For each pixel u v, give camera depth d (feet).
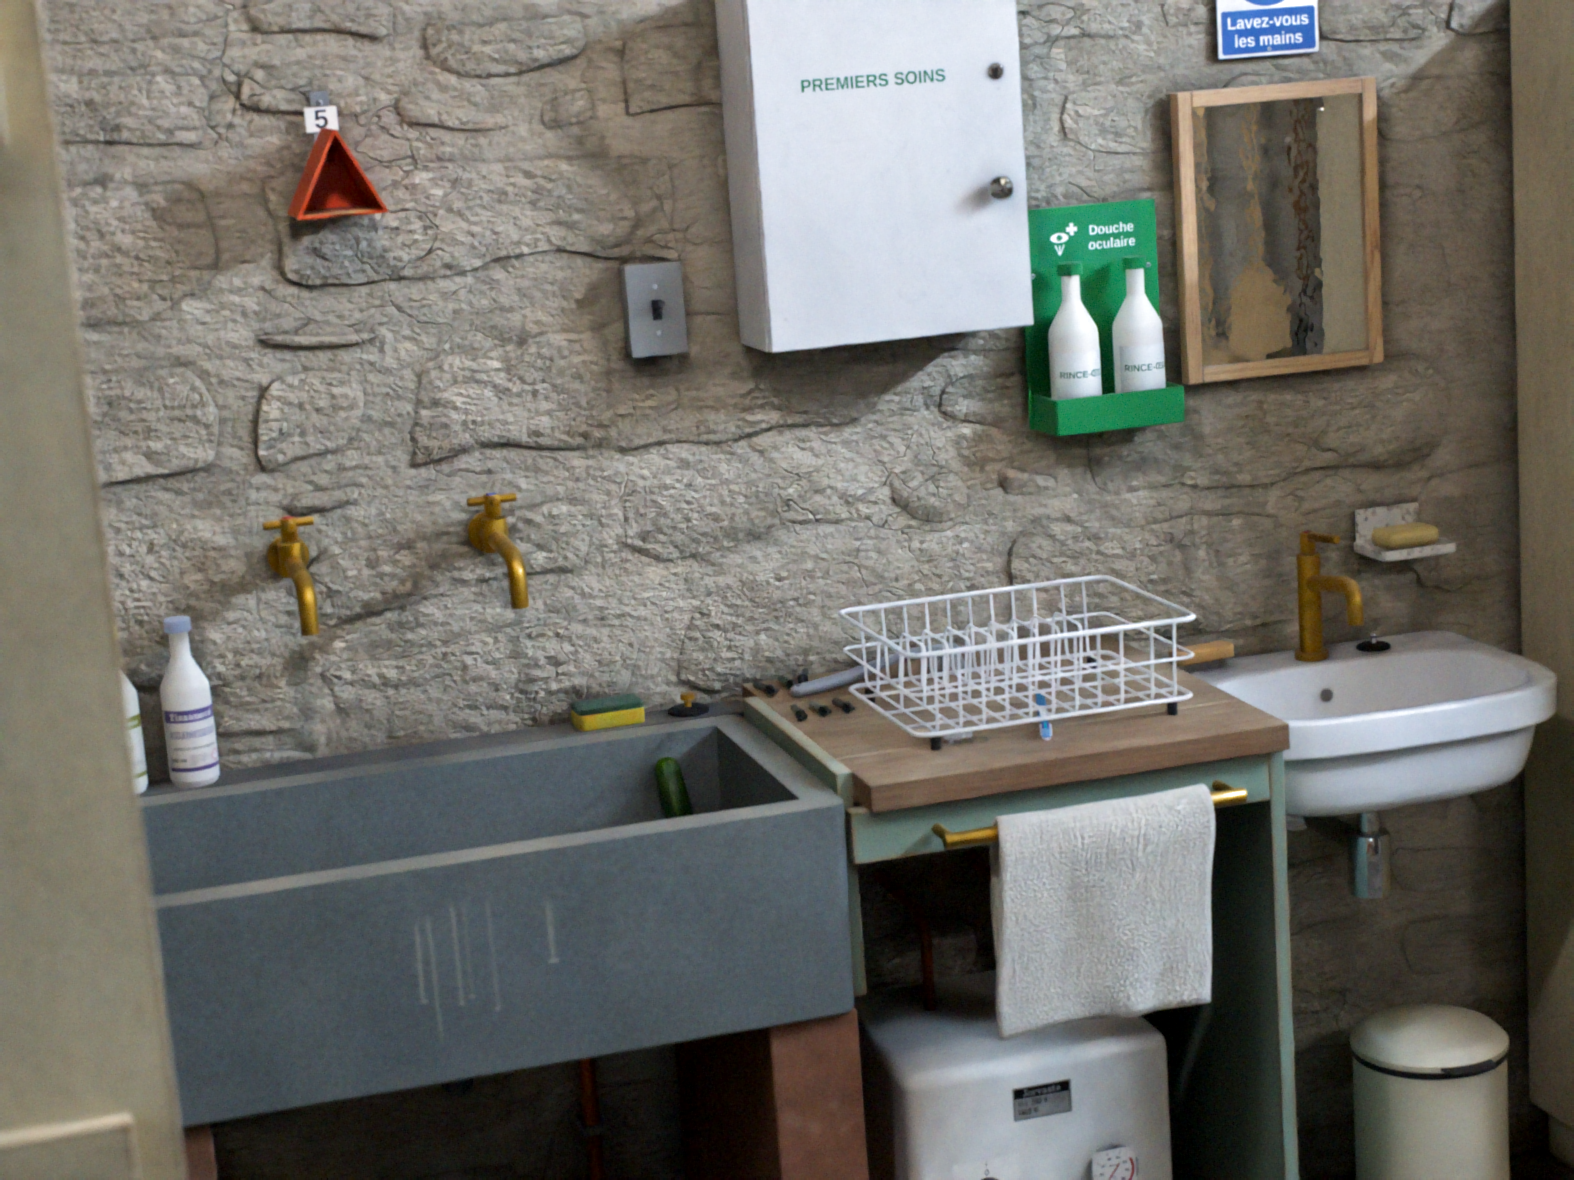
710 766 11.740
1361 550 12.759
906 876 12.560
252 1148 11.933
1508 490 13.087
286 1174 11.999
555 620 11.891
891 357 12.096
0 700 5.652
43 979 5.778
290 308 11.367
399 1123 12.093
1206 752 10.755
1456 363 12.909
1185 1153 12.290
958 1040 11.573
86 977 5.803
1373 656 12.620
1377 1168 12.645
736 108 11.457
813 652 12.245
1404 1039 12.525
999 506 12.387
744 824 10.305
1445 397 12.898
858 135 11.350
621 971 10.279
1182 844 10.578
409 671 11.741
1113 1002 10.603
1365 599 12.994
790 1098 10.627
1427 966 13.414
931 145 11.445
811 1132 10.678
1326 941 13.225
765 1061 10.676
